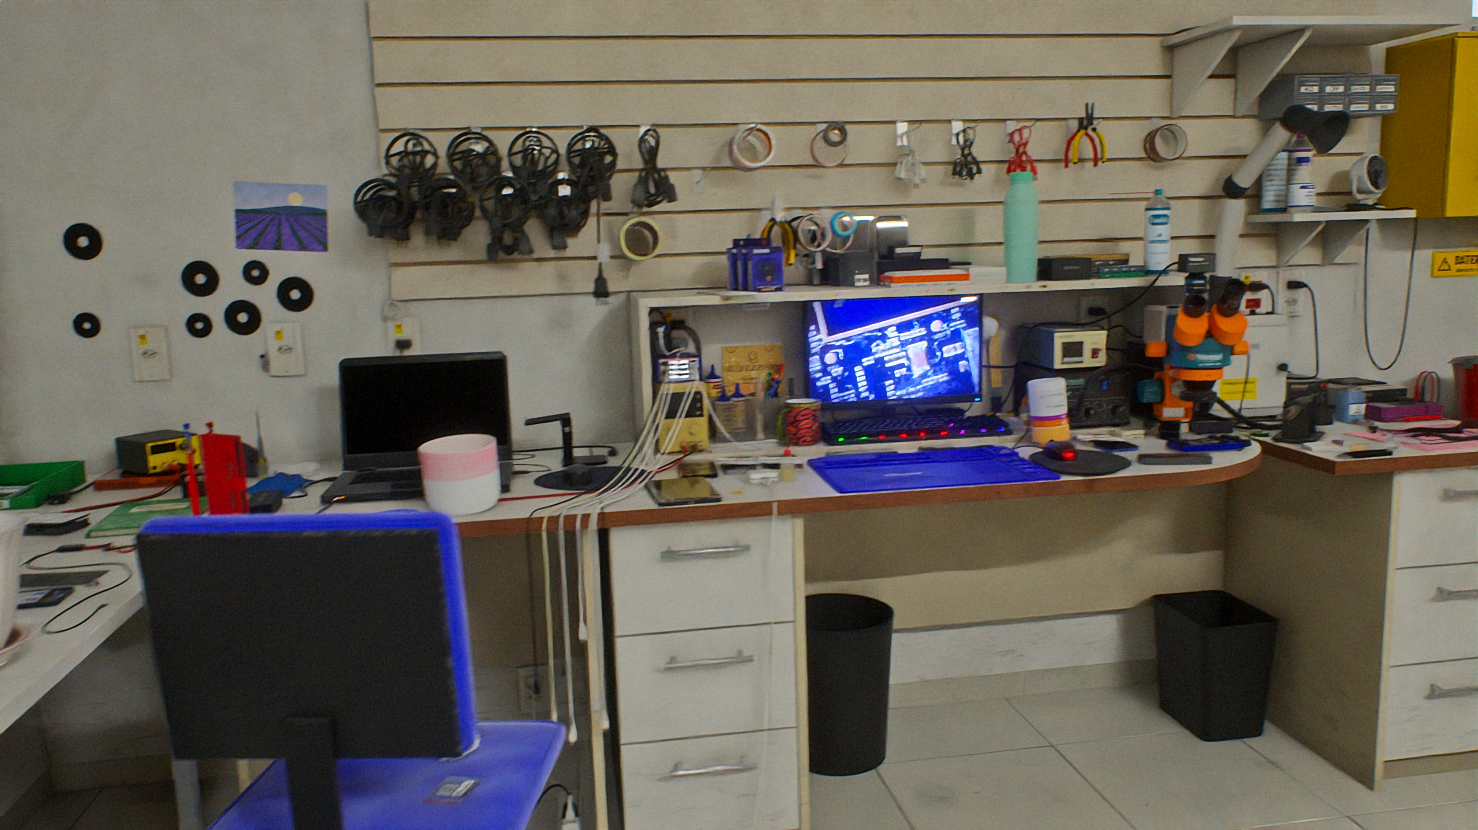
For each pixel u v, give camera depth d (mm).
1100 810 2468
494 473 2118
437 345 2683
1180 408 2589
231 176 2552
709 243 2732
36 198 2494
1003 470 2323
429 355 2494
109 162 2507
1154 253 2668
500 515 2089
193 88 2511
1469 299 3115
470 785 1673
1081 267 2629
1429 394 3140
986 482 2215
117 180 2515
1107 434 2658
